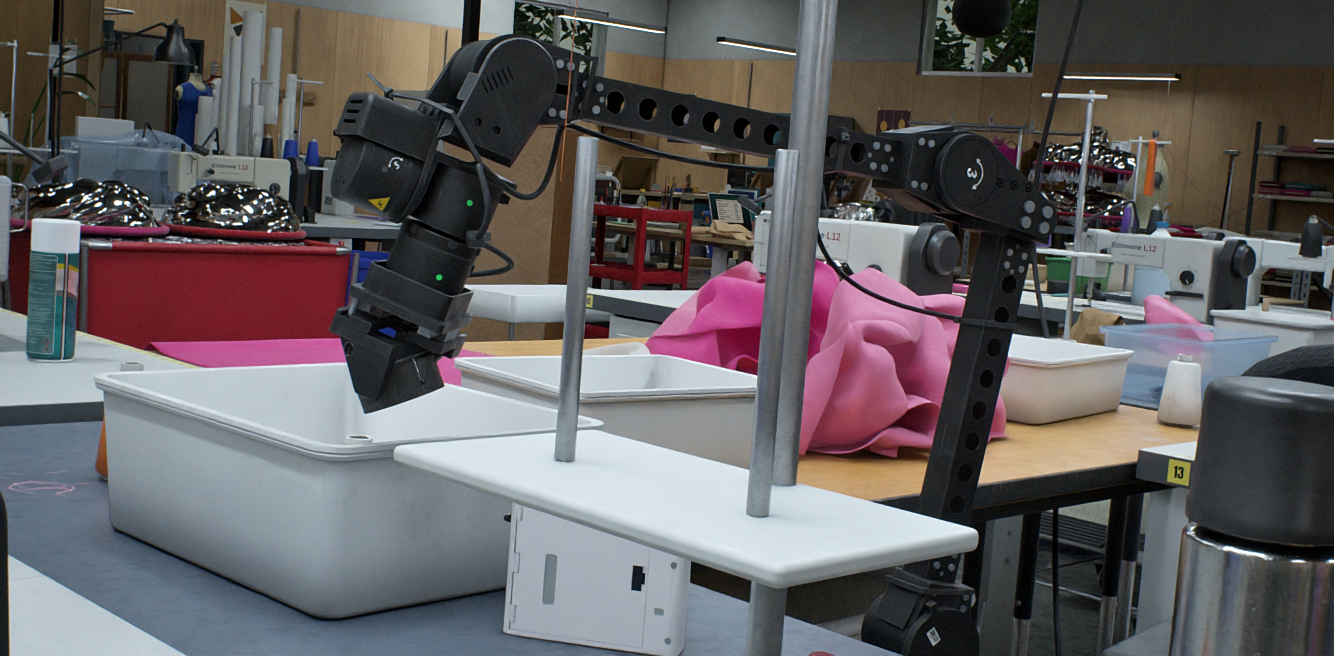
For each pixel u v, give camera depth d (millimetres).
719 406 1652
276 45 7297
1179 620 738
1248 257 4495
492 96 1078
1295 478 700
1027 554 2967
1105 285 5956
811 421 1937
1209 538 724
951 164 1262
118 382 1311
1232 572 710
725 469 612
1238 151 14341
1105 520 3991
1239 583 709
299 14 16517
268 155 6903
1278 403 701
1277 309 5515
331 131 16976
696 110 1180
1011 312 1340
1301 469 699
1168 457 2087
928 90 17355
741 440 1681
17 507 1399
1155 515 3601
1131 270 6197
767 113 1209
